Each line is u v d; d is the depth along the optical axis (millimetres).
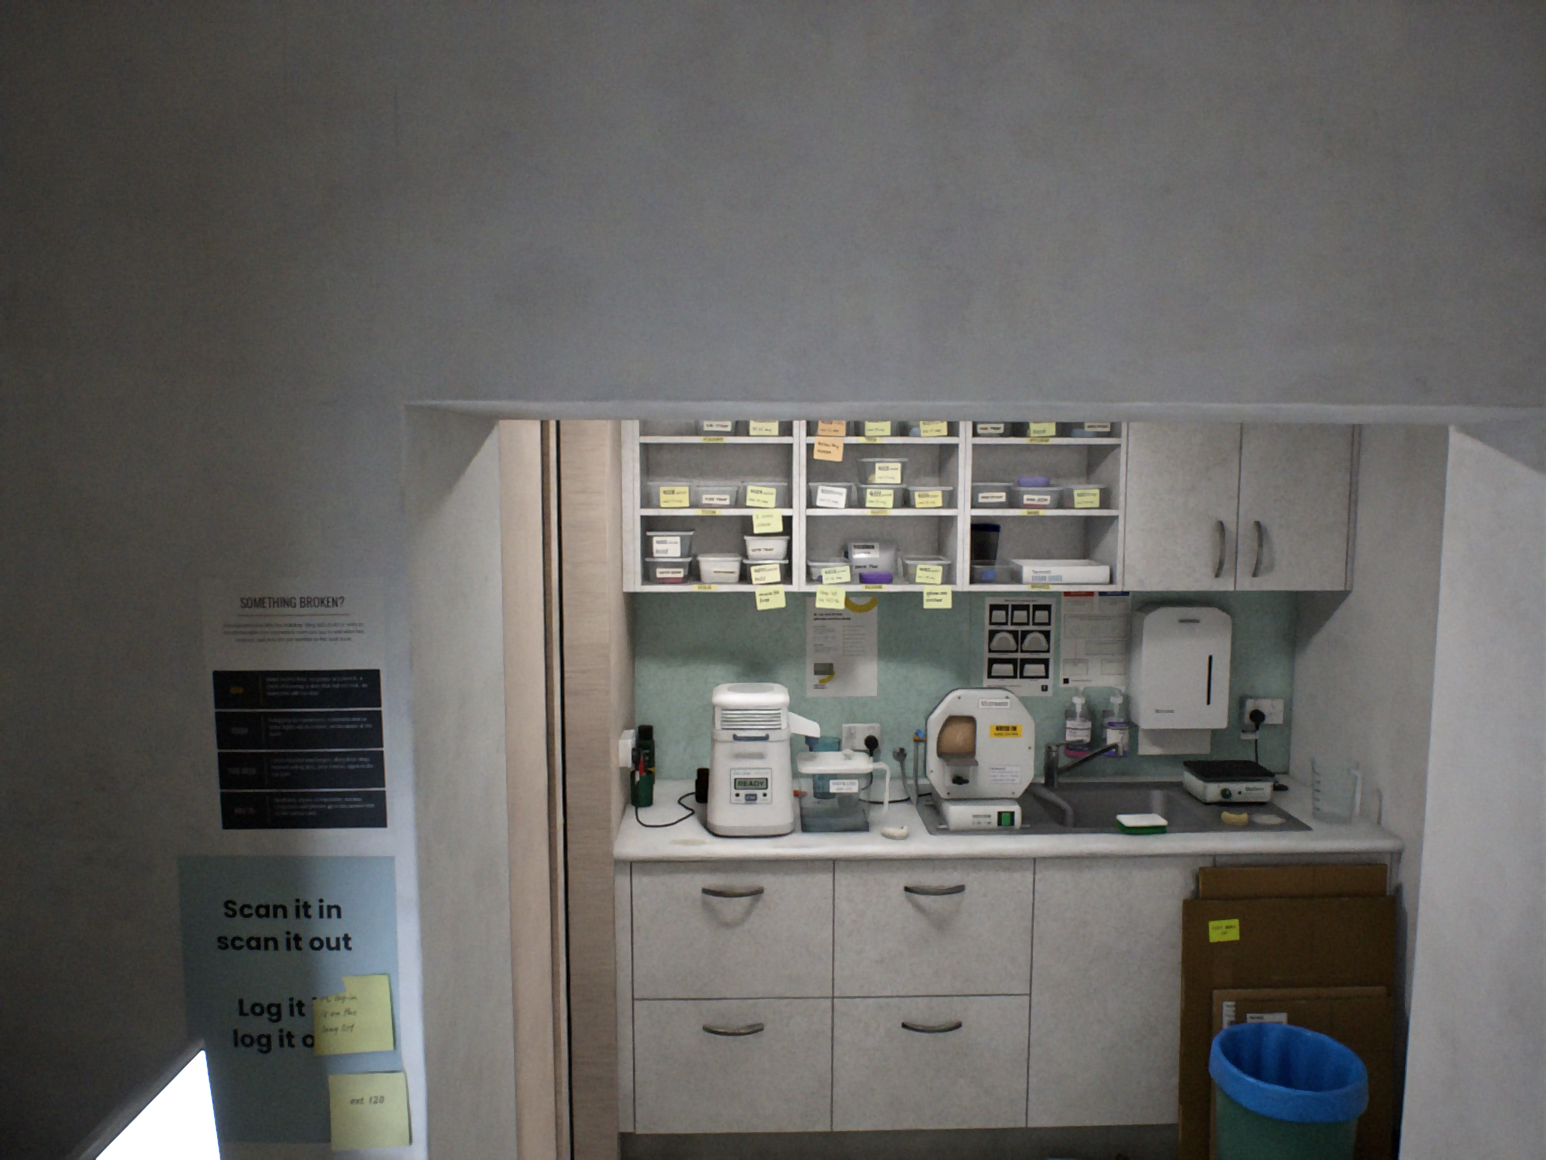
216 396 1040
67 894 1084
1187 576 3049
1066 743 3234
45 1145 1109
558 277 1039
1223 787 3089
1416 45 1040
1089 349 1060
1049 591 3348
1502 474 1394
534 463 1720
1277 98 1042
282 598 1060
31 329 1029
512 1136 1534
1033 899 2829
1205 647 3272
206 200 1022
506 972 1503
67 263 1024
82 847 1079
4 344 1029
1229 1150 2497
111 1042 1100
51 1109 1105
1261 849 2806
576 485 2626
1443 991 1509
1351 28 1037
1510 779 1378
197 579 1057
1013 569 3183
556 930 1861
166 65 1009
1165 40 1033
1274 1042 2644
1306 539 3049
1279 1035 2646
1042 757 3399
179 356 1036
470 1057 1298
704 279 1043
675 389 1052
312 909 1090
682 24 1019
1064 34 1030
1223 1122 2515
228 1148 1115
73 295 1027
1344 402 1072
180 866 1084
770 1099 2855
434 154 1024
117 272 1026
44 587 1053
